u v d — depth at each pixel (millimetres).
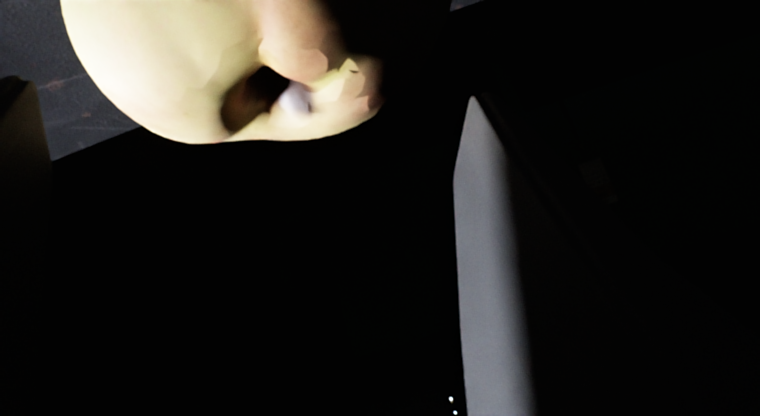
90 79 210
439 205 1700
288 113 133
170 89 111
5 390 53
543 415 50
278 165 2047
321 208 1748
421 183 1723
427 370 5337
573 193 51
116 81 114
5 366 53
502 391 58
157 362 1969
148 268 1788
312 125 133
